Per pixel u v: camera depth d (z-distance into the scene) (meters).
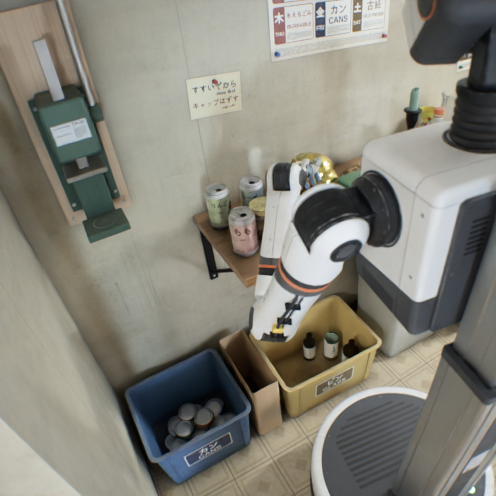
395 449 1.148
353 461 1.136
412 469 0.876
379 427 1.210
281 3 0.996
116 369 1.399
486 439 0.688
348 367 1.480
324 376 1.431
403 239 0.551
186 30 0.927
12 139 0.870
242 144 1.169
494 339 0.538
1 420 0.411
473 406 0.600
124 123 0.975
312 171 0.990
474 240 0.513
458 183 0.467
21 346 0.593
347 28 1.123
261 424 1.442
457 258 0.523
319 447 1.181
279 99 1.147
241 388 1.465
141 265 1.222
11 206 0.945
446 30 0.436
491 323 0.539
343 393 1.598
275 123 1.184
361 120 1.336
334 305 1.714
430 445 0.766
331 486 1.089
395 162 0.529
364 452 1.154
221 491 1.344
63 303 1.151
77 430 0.700
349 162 1.387
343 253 0.549
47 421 0.560
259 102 1.122
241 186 1.095
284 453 1.431
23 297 0.727
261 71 1.074
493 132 0.505
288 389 1.371
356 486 1.081
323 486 1.090
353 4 1.090
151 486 1.254
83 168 0.843
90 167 0.843
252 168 1.230
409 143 0.559
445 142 0.551
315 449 1.179
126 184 1.063
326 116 1.258
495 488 1.243
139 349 1.402
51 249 1.054
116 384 1.439
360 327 1.579
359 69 1.222
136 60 0.910
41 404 0.568
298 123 1.222
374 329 1.716
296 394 1.414
